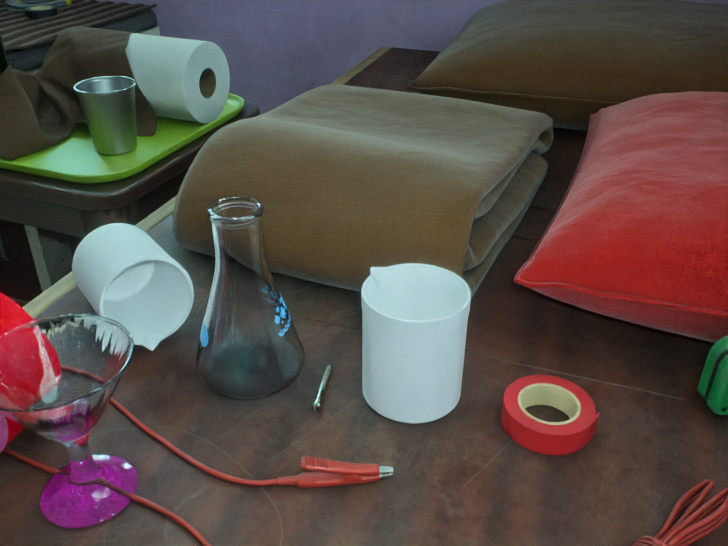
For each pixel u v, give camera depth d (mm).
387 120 797
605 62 901
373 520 428
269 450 477
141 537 417
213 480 454
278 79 1548
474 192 599
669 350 570
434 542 414
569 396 499
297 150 668
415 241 585
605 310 549
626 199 554
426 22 1378
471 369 550
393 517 430
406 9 1379
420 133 761
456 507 436
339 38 1455
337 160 650
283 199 641
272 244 631
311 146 670
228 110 1067
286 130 695
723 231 512
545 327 597
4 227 1379
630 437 487
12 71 929
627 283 527
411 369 472
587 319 607
